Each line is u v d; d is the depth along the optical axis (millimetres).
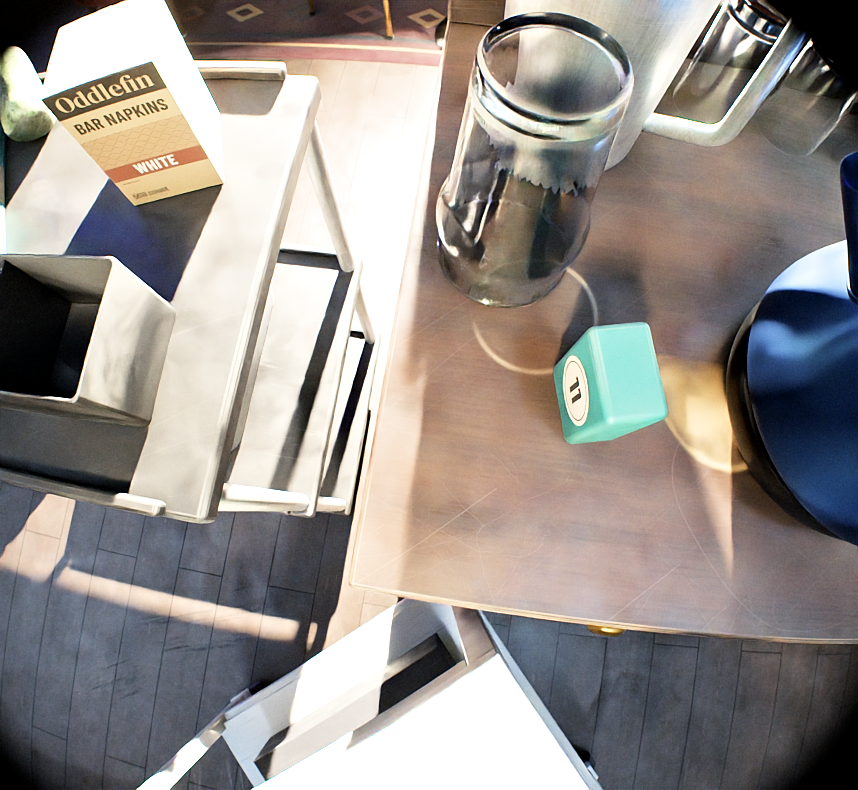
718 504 273
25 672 1084
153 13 282
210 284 377
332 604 1114
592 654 1075
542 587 266
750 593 261
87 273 313
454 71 346
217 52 1492
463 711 349
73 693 1073
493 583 267
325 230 1327
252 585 1127
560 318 300
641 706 1045
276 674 1082
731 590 262
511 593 266
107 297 286
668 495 275
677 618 260
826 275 209
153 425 353
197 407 356
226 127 412
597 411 225
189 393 358
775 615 258
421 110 1412
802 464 213
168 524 1162
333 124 1408
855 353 182
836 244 227
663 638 1077
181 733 1053
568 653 1078
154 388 352
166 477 345
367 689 794
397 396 292
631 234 312
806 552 265
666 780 1003
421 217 318
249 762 844
